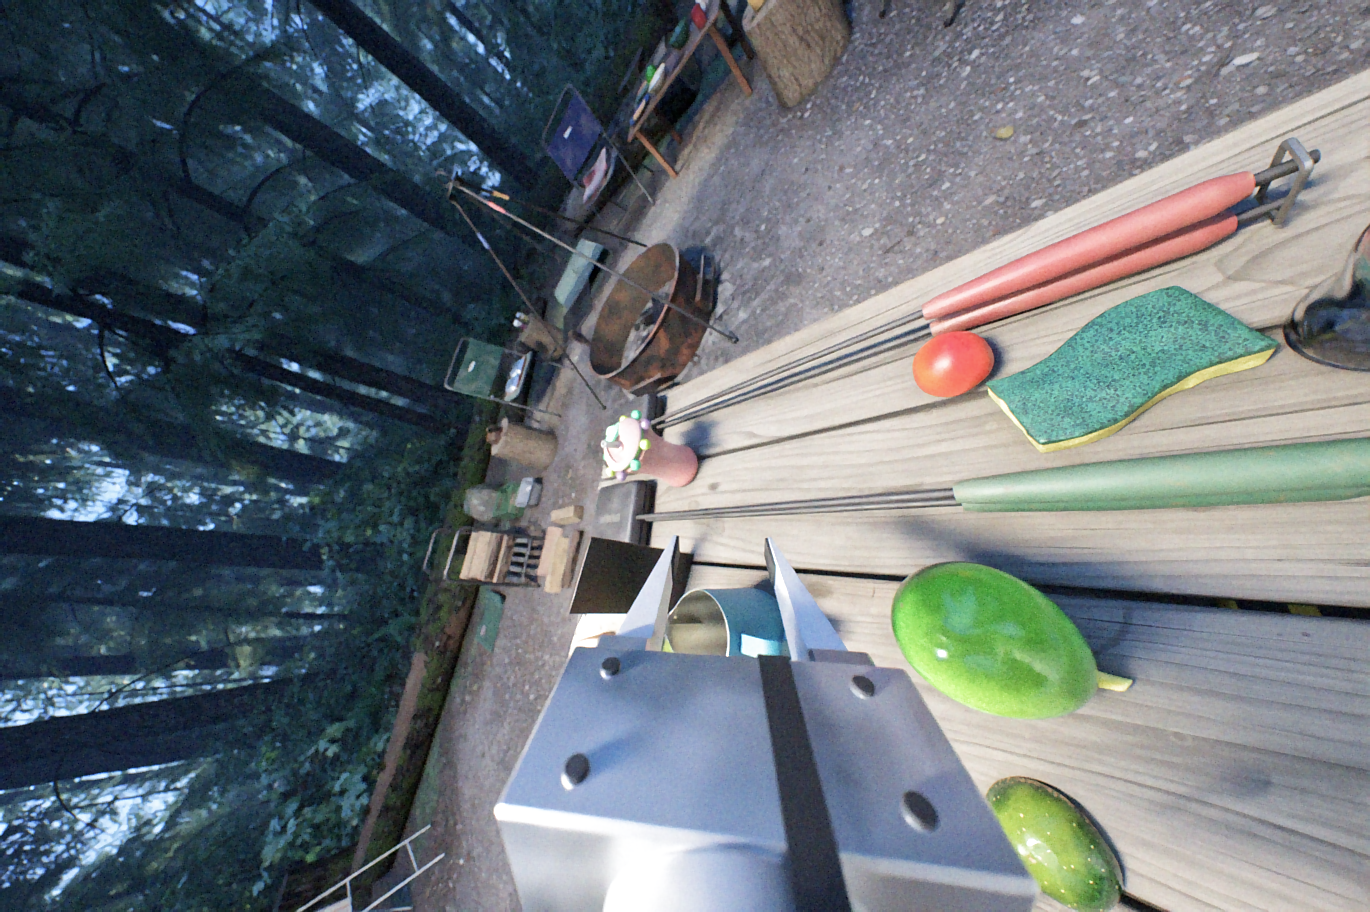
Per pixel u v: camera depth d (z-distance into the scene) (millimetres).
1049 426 245
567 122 2784
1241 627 186
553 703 96
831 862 62
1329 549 175
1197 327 210
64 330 11899
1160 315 222
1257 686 179
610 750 83
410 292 7234
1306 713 168
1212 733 184
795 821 68
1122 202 270
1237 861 170
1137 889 186
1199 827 179
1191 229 224
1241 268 220
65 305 3716
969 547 277
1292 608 355
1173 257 233
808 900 58
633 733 87
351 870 2880
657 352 1795
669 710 92
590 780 78
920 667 215
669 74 2271
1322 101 216
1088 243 236
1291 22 696
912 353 353
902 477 327
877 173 1341
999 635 187
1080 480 207
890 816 69
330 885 3187
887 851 64
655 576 181
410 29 10277
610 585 406
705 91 2897
